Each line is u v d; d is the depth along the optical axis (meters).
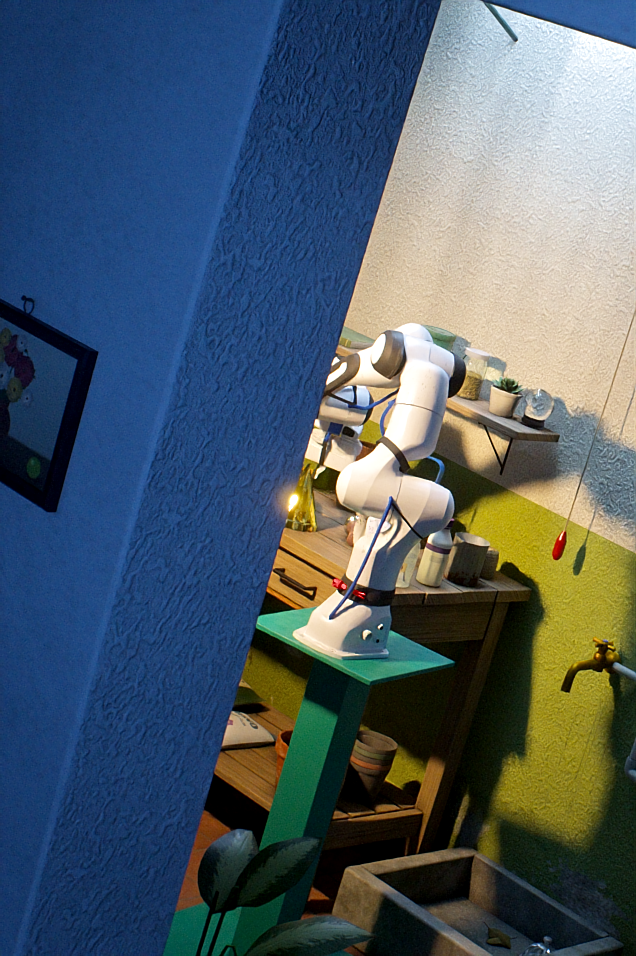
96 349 1.898
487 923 5.126
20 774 1.940
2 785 1.956
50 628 1.921
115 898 2.015
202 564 1.949
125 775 1.967
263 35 1.787
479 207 5.359
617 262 5.095
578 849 5.091
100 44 1.916
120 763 1.955
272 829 4.537
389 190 5.545
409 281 5.489
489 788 5.261
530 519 5.219
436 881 5.141
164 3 1.865
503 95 5.329
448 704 5.225
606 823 5.045
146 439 1.852
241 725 5.290
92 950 2.015
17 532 1.956
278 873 3.015
